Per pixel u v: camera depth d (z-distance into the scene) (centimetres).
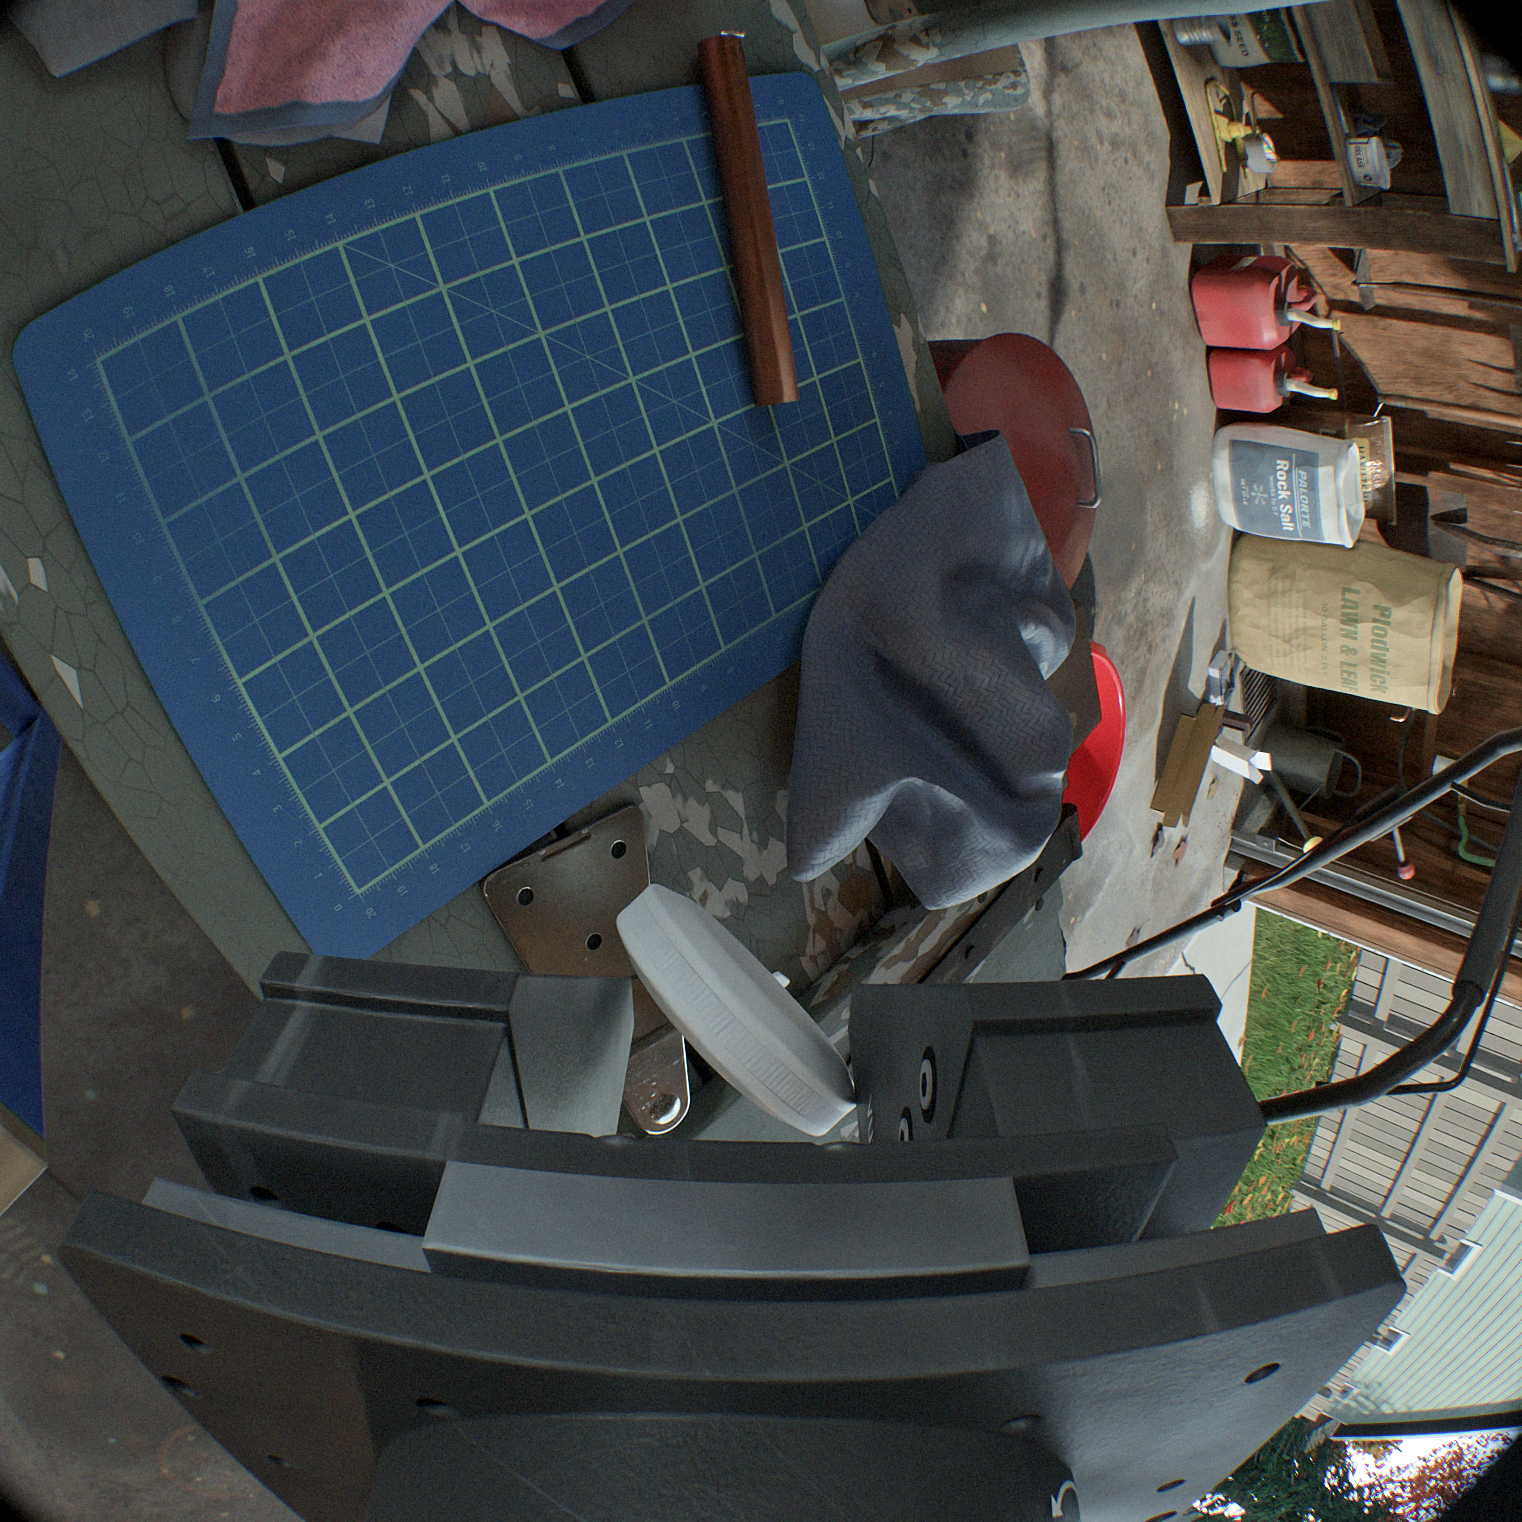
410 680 27.3
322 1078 7.2
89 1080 81.2
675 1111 35.1
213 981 89.4
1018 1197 6.1
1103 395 160.6
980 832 34.7
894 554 34.4
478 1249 5.4
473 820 29.8
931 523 34.5
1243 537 208.2
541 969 32.4
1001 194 131.9
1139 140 153.2
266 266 21.1
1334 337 176.1
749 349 30.7
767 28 28.2
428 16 18.7
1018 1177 6.0
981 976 47.6
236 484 22.5
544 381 27.4
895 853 37.4
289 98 18.2
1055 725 35.1
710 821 36.2
